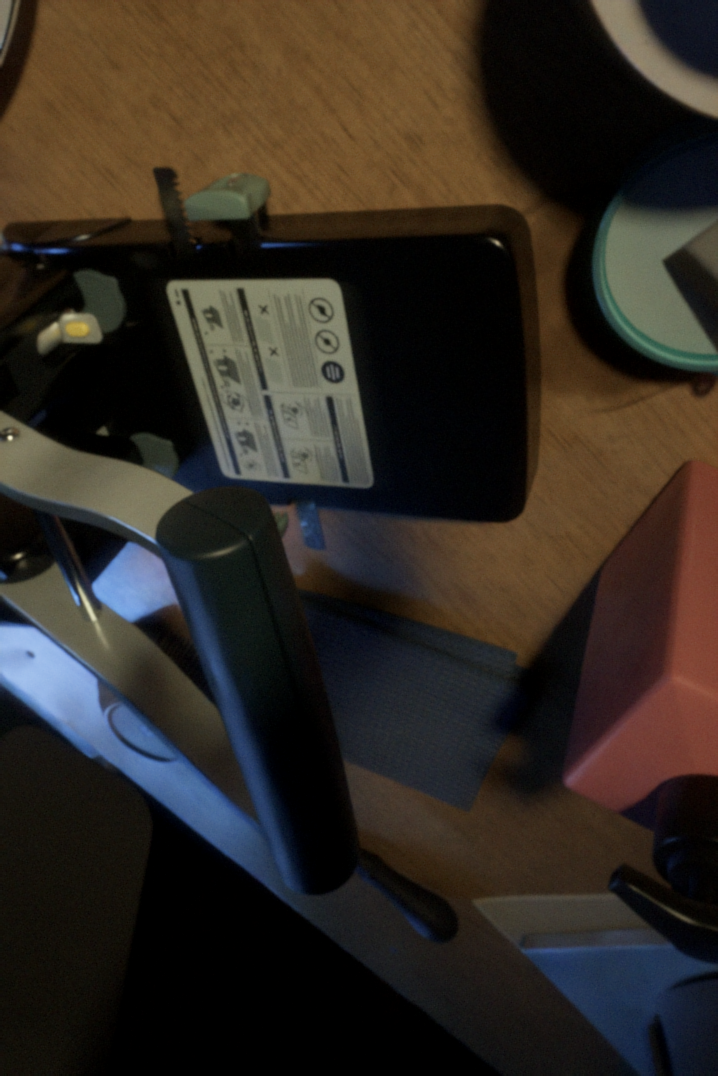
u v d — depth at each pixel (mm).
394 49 308
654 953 579
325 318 344
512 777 542
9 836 90
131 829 103
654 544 352
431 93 313
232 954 1287
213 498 195
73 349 364
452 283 317
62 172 383
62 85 358
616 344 346
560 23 286
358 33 309
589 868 574
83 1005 86
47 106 366
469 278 314
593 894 590
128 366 394
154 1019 1216
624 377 354
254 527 184
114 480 227
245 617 191
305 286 338
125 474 227
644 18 199
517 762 531
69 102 362
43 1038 81
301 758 222
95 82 353
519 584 442
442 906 641
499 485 366
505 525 421
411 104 317
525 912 631
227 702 209
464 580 453
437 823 602
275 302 347
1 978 81
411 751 545
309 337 352
